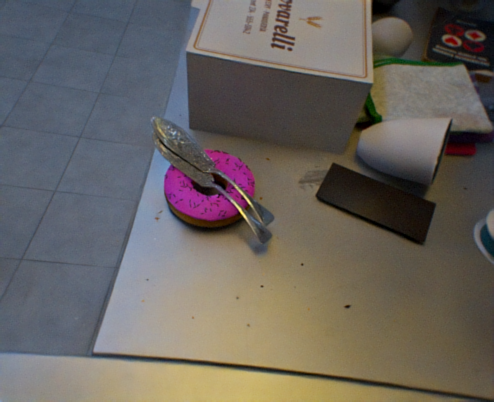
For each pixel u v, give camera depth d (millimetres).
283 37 476
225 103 489
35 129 1717
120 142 1728
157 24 2268
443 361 382
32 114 1765
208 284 401
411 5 773
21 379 82
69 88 1888
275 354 368
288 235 446
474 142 542
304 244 441
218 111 501
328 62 456
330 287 413
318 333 383
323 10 519
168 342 364
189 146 455
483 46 687
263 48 460
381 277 427
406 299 415
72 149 1676
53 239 1424
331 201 471
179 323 375
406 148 459
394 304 410
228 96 480
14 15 2147
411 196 487
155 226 435
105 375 83
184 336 369
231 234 439
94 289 1331
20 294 1301
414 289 423
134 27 2226
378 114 521
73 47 2063
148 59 2082
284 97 470
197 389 83
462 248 460
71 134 1724
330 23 503
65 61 1994
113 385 82
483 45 689
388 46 611
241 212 414
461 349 391
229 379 85
